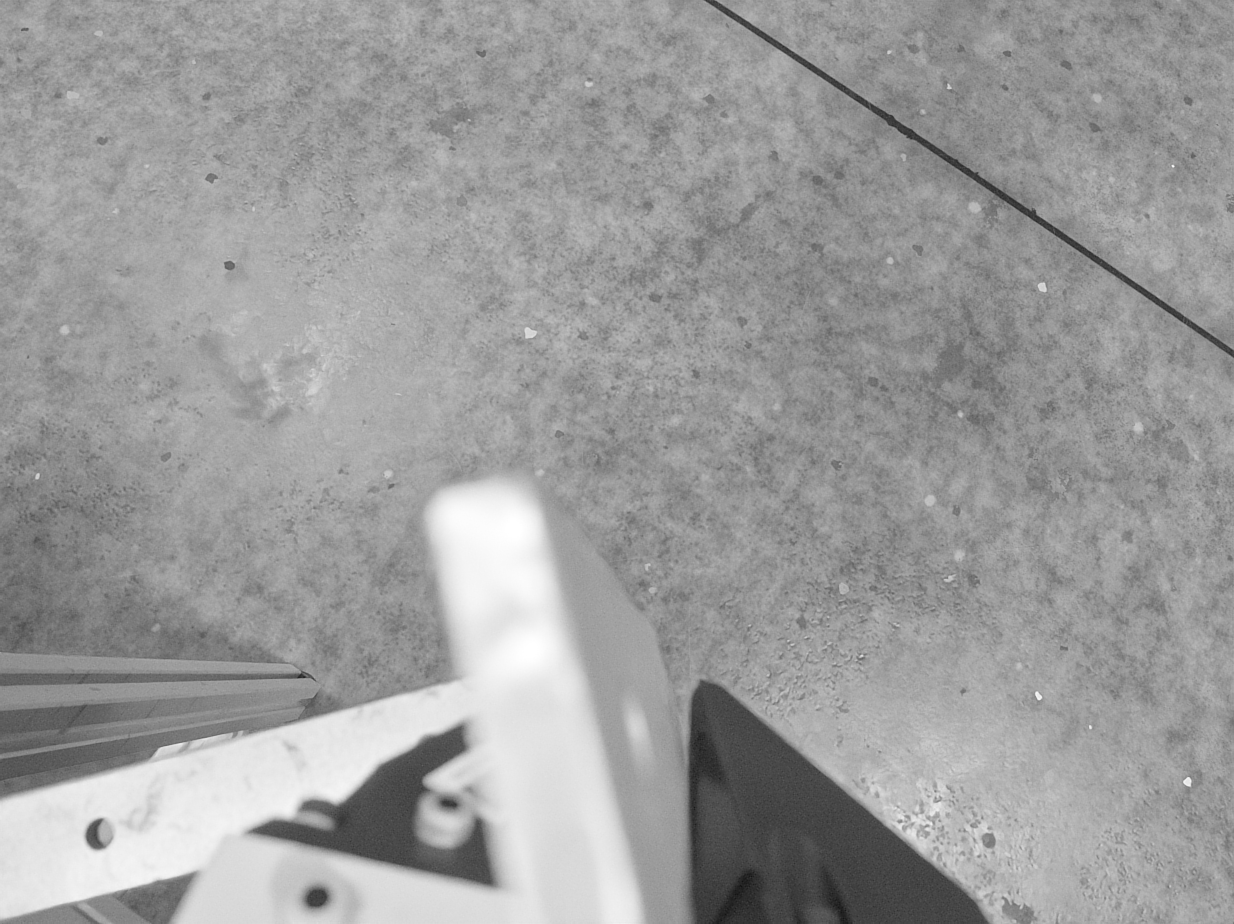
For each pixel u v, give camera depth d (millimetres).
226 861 77
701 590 980
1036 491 1061
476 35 1112
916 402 1069
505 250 1047
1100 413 1098
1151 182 1195
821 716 964
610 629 54
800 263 1093
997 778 972
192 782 175
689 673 957
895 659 990
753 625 978
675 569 982
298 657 909
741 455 1023
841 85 1165
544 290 1041
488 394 1002
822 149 1137
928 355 1086
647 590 972
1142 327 1137
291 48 1074
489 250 1044
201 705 562
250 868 77
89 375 949
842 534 1016
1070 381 1103
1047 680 1007
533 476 986
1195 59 1259
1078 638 1024
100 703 415
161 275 986
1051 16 1242
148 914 835
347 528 946
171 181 1014
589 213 1072
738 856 106
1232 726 1022
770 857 103
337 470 960
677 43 1148
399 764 100
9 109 1009
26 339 950
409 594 938
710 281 1071
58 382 943
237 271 998
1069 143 1192
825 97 1157
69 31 1042
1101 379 1110
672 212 1087
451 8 1117
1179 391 1121
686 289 1065
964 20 1219
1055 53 1226
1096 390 1105
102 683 468
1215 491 1093
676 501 1000
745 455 1024
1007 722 989
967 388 1082
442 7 1116
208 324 980
